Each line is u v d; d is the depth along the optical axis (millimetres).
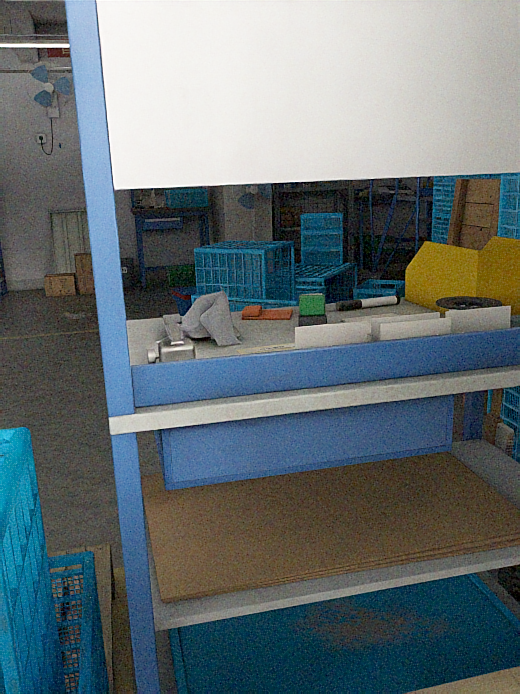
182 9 649
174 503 1139
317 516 1079
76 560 1204
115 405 737
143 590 805
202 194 6766
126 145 669
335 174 727
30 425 3221
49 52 9211
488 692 844
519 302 1101
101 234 687
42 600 1101
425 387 820
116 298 707
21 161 6750
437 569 946
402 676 1099
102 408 3418
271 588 918
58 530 2257
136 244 7227
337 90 704
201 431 818
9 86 6552
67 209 6971
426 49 715
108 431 3109
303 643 1184
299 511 1097
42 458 2839
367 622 1231
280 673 1116
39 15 8712
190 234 7335
